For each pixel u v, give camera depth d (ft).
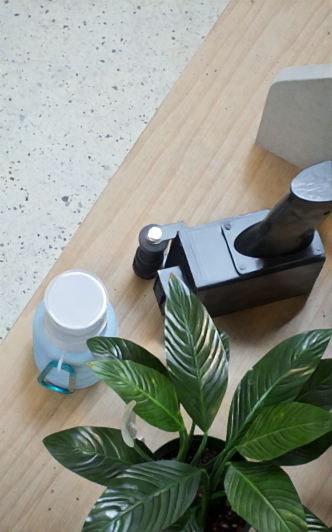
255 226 4.412
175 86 4.969
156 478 3.662
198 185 4.834
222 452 3.821
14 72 7.273
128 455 3.877
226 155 4.884
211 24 7.460
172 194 4.815
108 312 4.371
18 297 6.825
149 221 4.773
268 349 4.635
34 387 4.532
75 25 7.400
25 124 7.169
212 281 4.399
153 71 7.332
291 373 3.775
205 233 4.458
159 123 4.911
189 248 4.433
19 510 4.384
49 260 6.907
